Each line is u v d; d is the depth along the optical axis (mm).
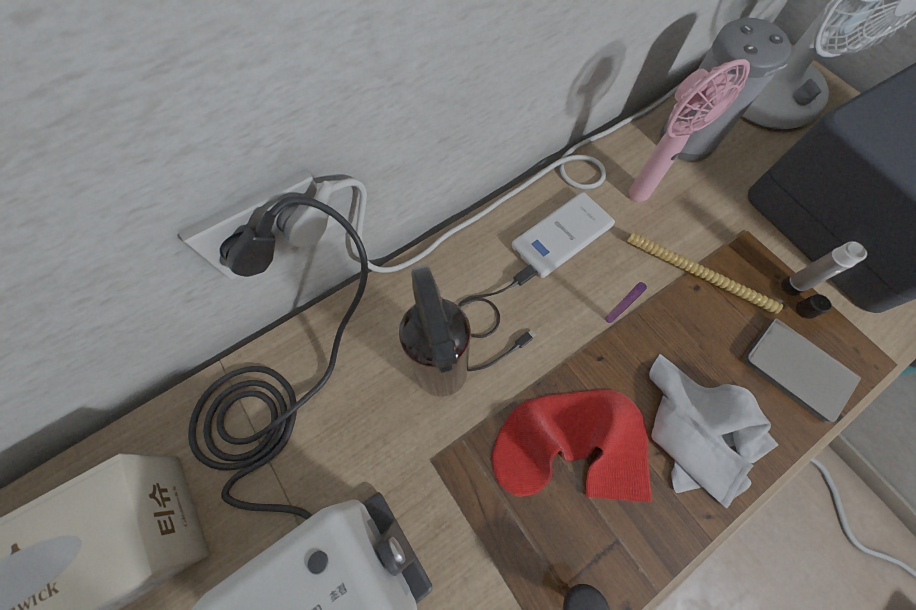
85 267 322
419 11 320
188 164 306
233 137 309
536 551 430
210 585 420
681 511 445
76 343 375
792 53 607
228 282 427
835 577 1027
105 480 375
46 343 355
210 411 477
